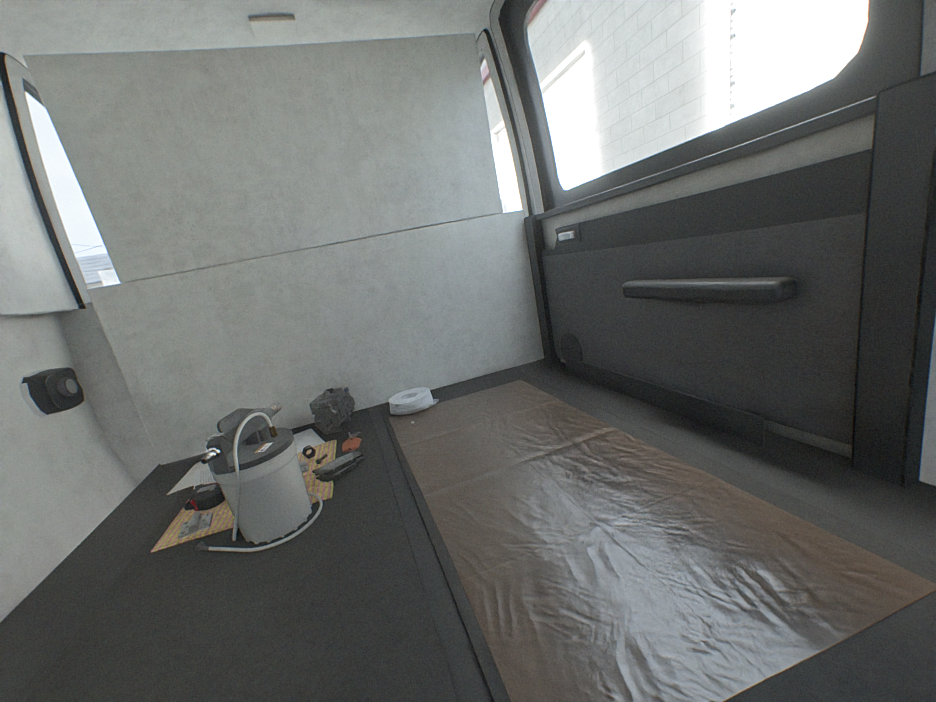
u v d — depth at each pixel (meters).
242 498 0.871
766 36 3.774
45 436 1.257
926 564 0.564
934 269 0.629
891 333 0.676
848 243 0.715
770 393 0.913
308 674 0.579
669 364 1.180
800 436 0.902
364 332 1.655
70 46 1.342
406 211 1.613
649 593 0.595
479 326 1.789
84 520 1.288
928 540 0.608
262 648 0.638
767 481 0.792
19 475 1.139
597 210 1.346
